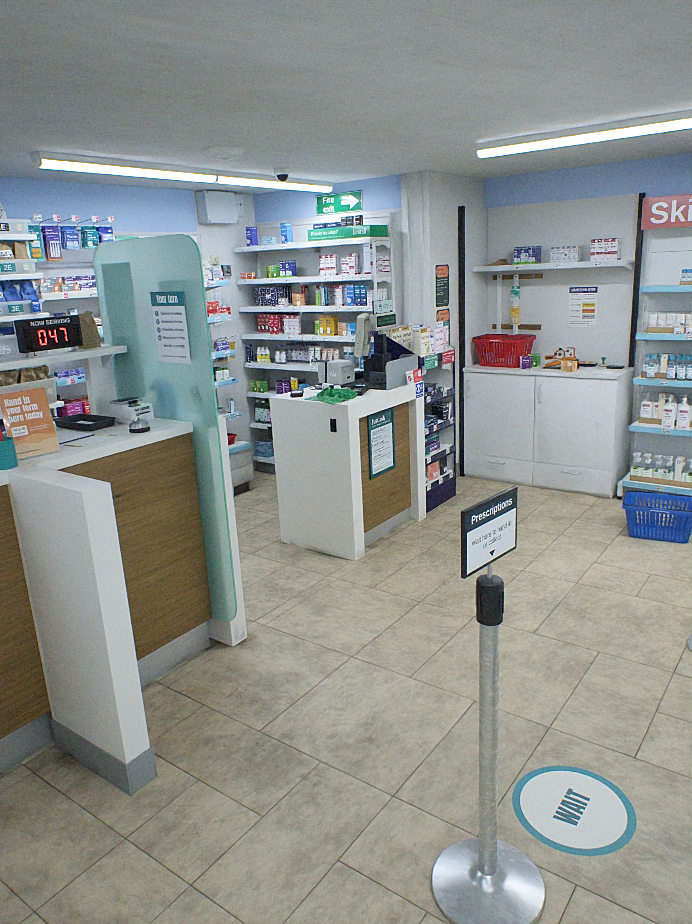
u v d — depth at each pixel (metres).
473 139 3.587
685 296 4.694
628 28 1.930
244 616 3.286
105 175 4.191
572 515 4.677
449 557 4.114
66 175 4.111
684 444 4.933
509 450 5.325
